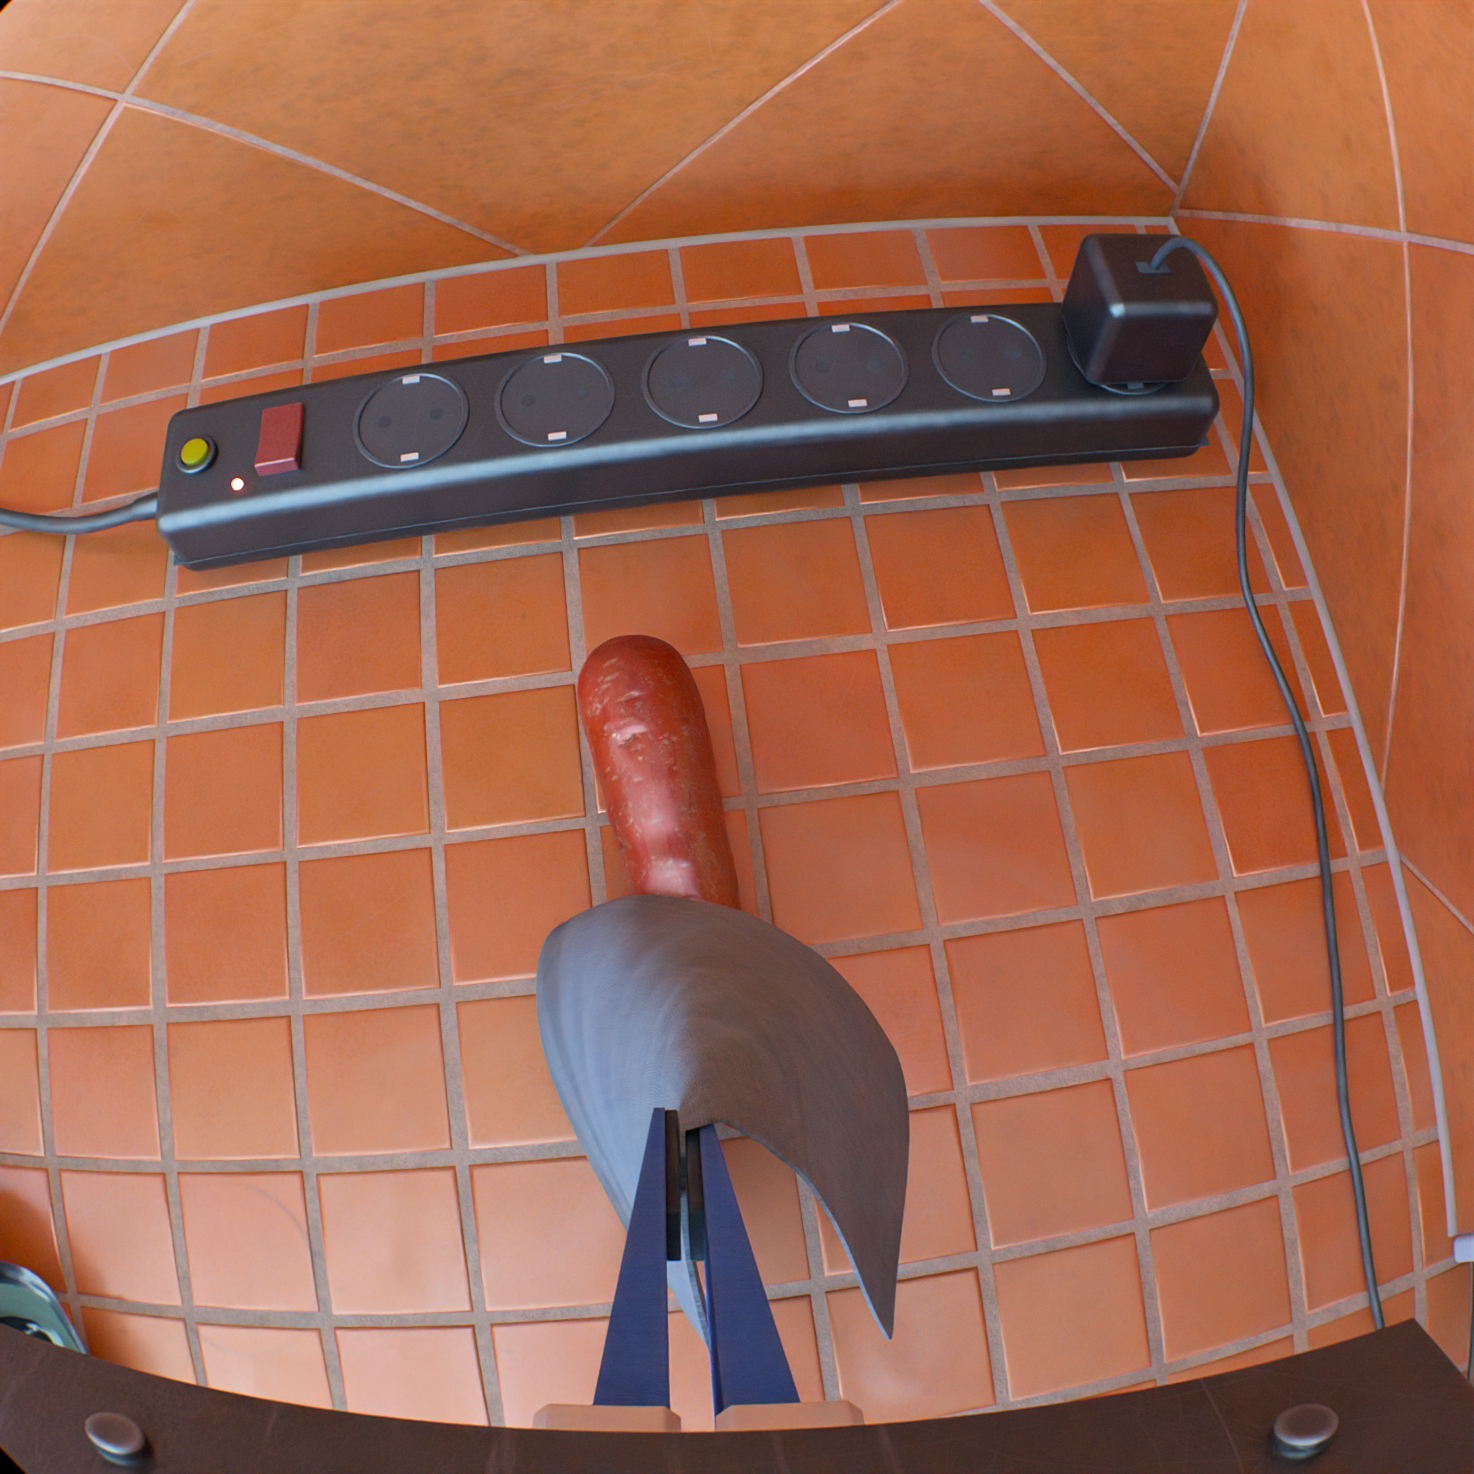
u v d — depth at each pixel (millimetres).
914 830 411
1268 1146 370
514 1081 378
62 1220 353
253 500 408
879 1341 349
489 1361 345
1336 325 393
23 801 408
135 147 384
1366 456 392
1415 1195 362
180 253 447
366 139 416
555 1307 353
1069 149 470
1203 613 441
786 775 417
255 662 430
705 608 439
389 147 423
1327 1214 361
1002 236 508
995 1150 372
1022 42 412
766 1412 101
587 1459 79
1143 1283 355
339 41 366
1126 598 442
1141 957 394
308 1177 365
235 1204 360
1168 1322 349
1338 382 401
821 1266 359
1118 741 422
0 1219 349
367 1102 375
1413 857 393
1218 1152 370
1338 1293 350
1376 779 415
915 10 394
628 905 348
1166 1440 79
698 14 387
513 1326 349
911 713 425
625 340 432
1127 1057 382
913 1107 377
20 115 338
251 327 488
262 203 434
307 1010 385
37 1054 375
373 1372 341
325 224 454
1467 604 342
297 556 447
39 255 419
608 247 498
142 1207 357
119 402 476
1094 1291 354
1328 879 400
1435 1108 373
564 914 398
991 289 495
